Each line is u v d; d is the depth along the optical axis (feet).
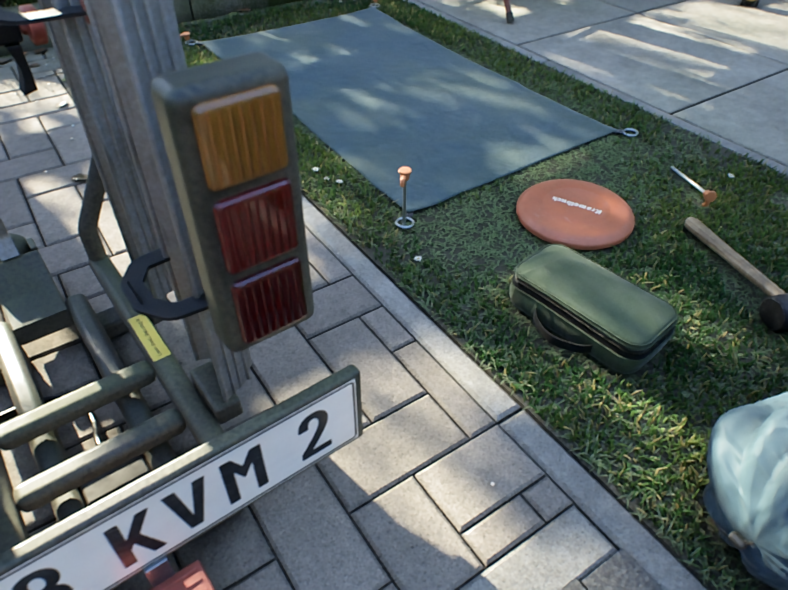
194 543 2.431
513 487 2.625
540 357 3.173
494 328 3.329
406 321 3.381
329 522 2.503
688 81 5.880
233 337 1.696
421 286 3.556
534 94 5.571
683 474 2.649
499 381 3.060
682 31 6.925
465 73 5.920
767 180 4.499
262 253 1.589
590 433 2.832
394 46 6.437
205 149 1.331
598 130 5.049
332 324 3.363
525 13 7.346
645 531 2.483
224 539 2.445
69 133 4.984
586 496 2.598
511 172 4.538
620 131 5.030
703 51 6.472
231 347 1.722
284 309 1.721
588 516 2.548
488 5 7.563
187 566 2.210
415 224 4.058
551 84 5.759
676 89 5.738
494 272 3.696
